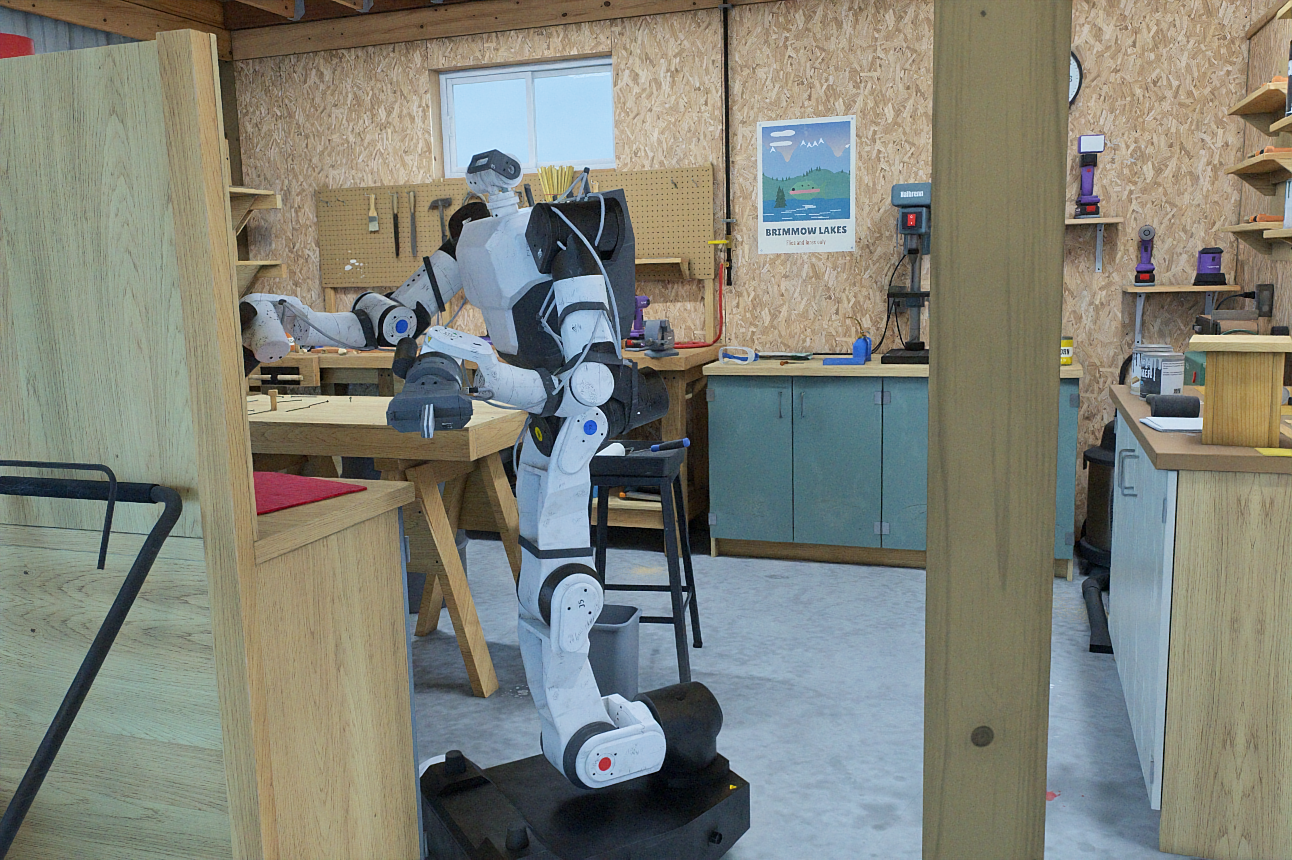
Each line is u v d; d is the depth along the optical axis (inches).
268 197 219.28
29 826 72.00
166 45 56.76
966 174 45.93
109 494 56.85
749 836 95.04
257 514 68.67
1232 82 167.74
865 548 177.93
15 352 65.71
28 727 70.55
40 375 65.32
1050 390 46.15
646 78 198.76
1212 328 135.15
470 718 121.61
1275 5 147.55
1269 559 84.50
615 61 200.23
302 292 231.23
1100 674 129.10
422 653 142.62
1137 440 98.78
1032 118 44.73
